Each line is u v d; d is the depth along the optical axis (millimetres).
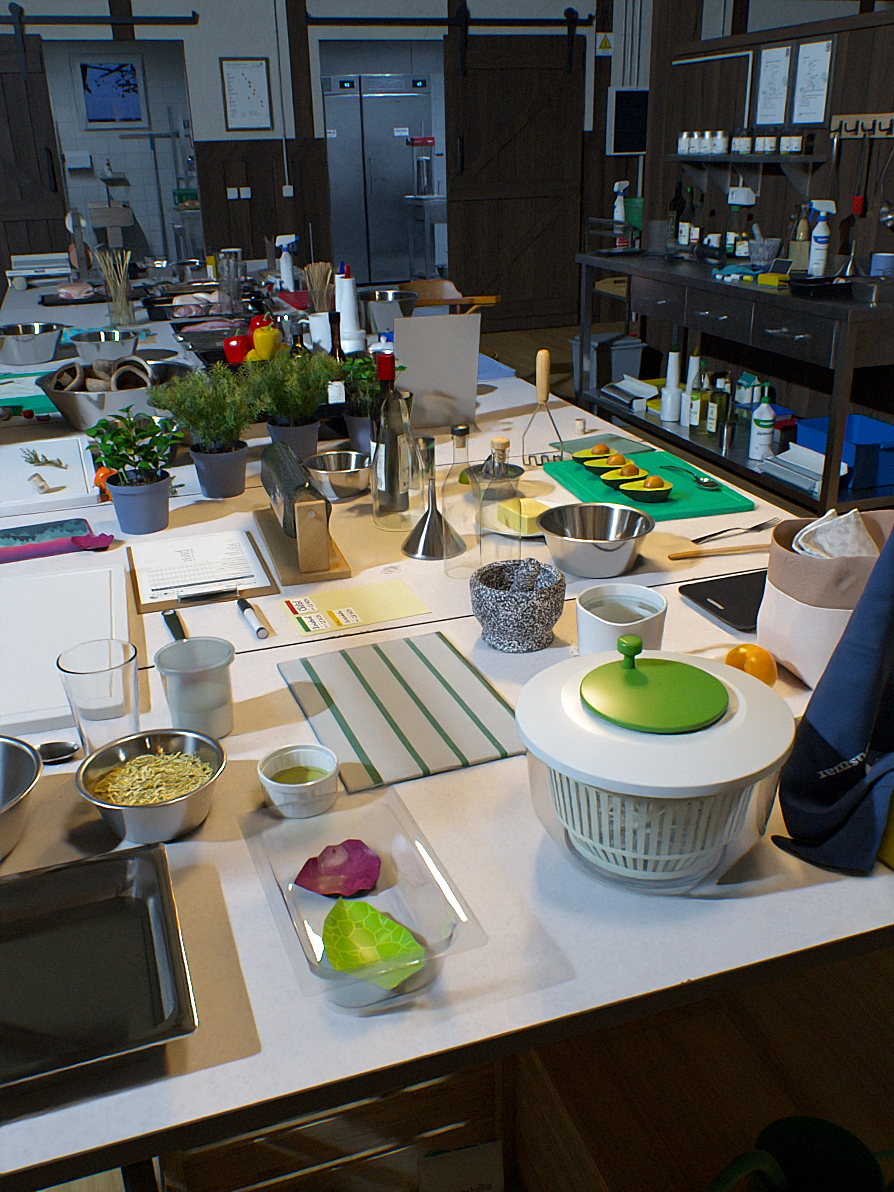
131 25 6851
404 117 10658
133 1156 803
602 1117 1675
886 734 1121
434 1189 1380
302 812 1163
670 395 4630
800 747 1066
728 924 995
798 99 4309
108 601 1687
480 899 1036
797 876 1056
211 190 7365
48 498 2190
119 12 6804
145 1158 807
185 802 1109
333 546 1901
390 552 1911
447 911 1022
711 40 4802
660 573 1789
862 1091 1708
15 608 1671
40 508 2176
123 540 2005
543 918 1009
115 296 4342
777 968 959
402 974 931
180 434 1986
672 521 2026
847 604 1337
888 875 1054
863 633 1018
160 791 1150
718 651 1516
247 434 2709
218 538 1991
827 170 4216
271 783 1152
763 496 4481
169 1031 840
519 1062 1469
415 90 10601
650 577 1774
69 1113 819
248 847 1122
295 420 2441
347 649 1535
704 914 1009
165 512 2048
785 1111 1677
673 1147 1623
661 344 5634
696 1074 1747
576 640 1561
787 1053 1782
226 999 924
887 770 1041
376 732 1322
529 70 7700
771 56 4430
